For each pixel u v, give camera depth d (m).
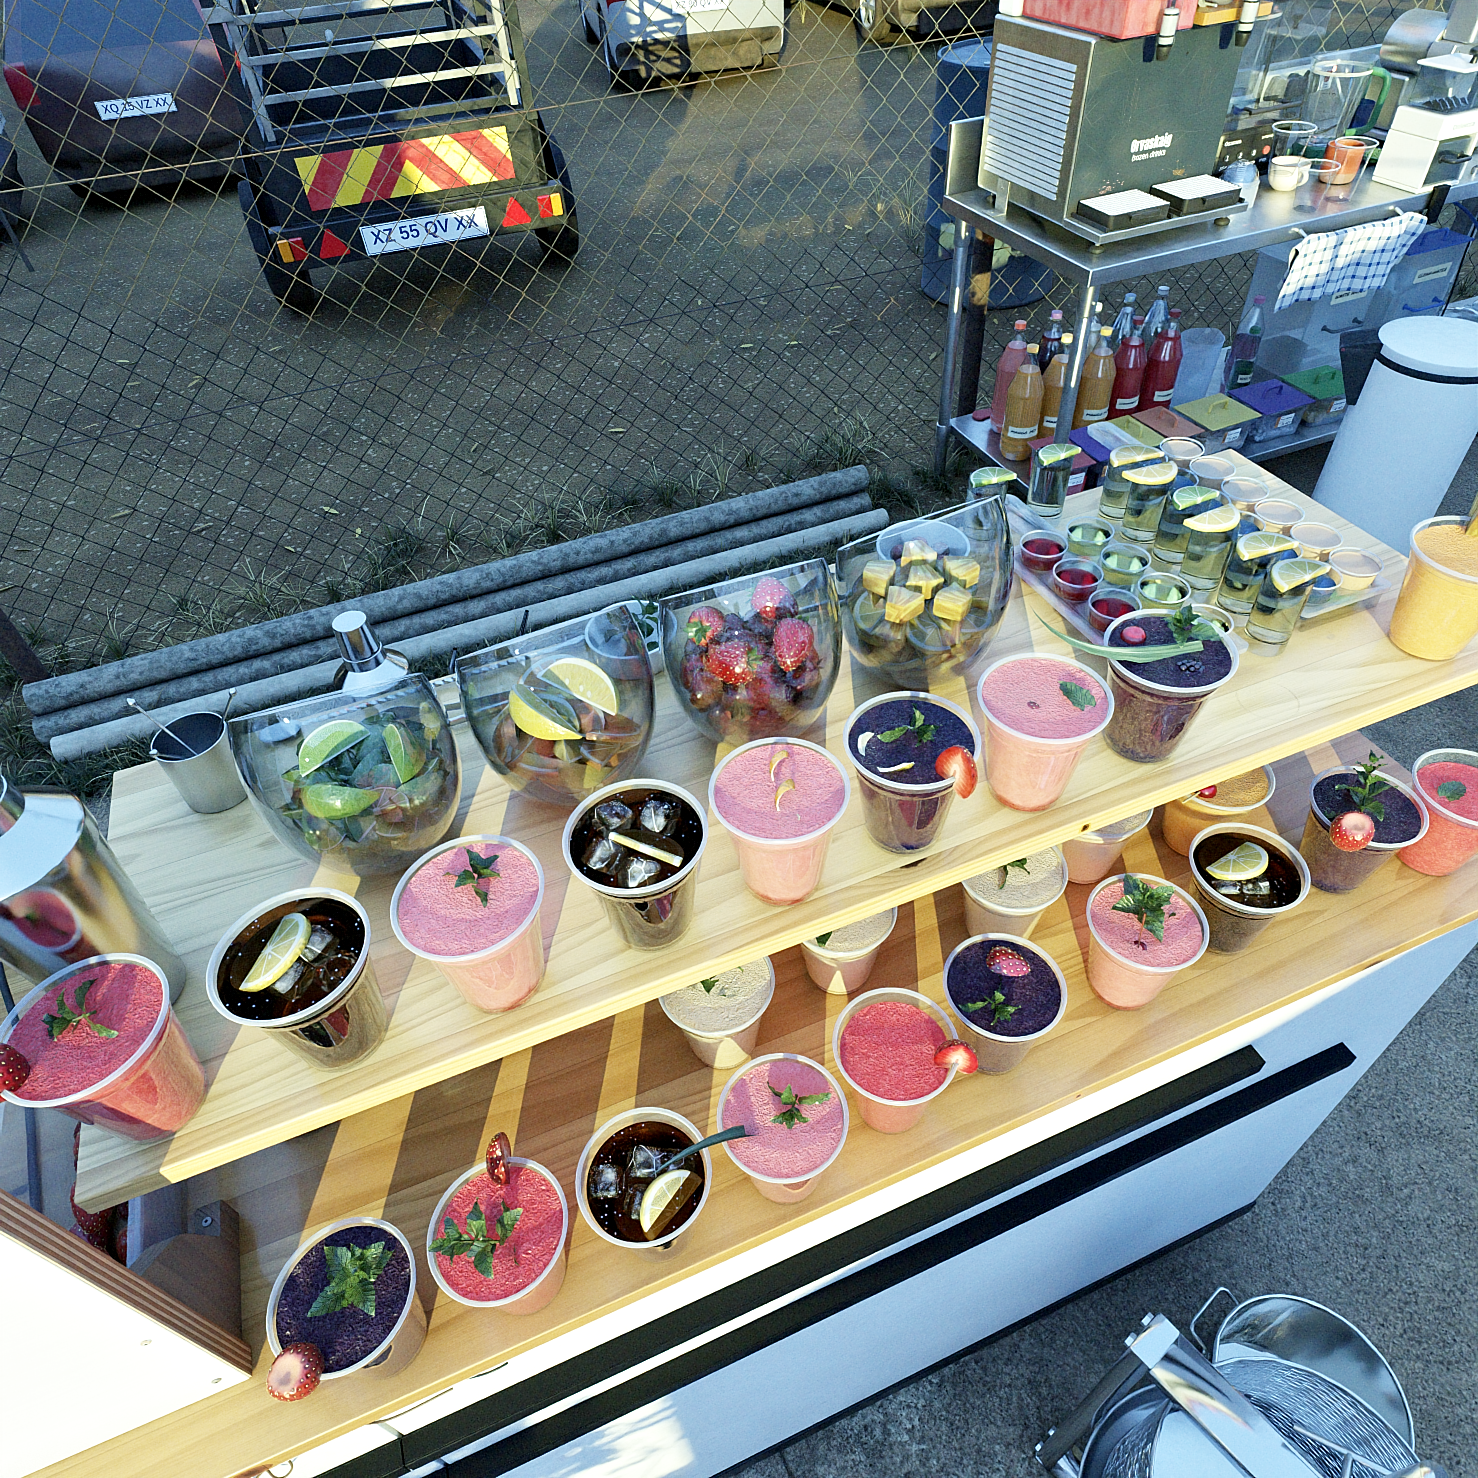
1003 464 2.877
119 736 2.468
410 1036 0.634
